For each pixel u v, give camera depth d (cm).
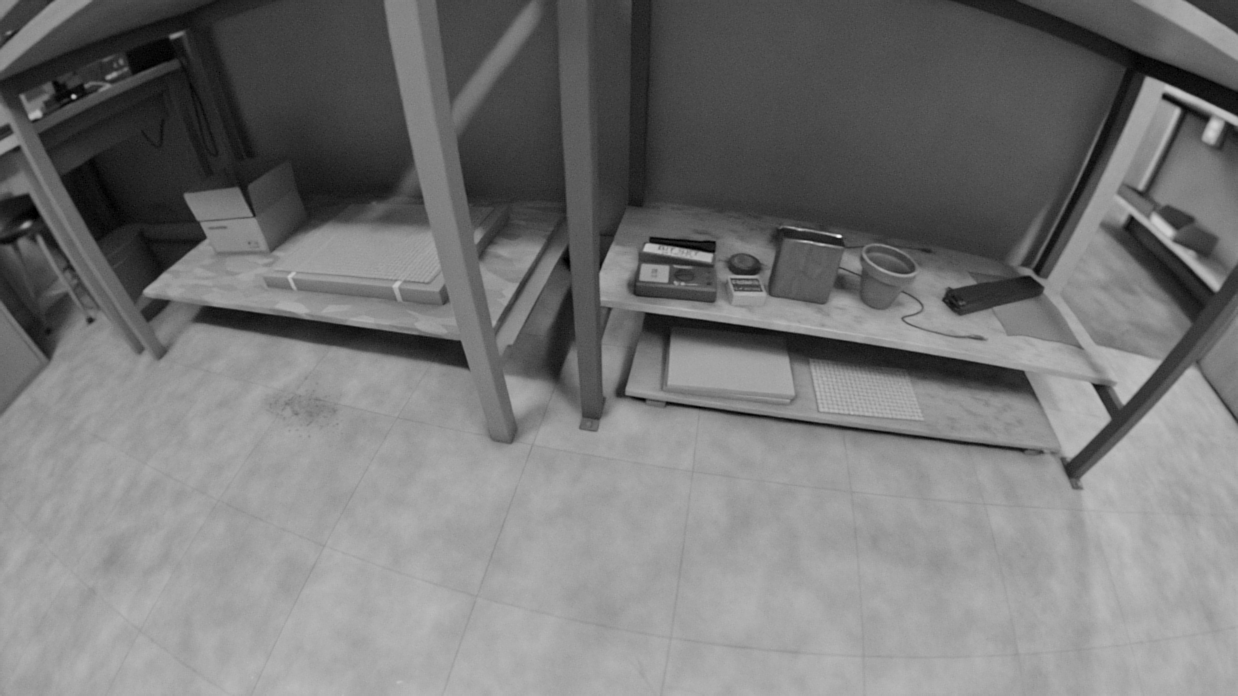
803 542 73.8
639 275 84.9
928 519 75.2
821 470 84.0
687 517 77.8
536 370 102.6
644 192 111.4
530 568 71.0
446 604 66.0
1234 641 43.8
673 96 97.6
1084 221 88.2
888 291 79.4
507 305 87.5
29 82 50.8
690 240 96.2
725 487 82.0
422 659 59.4
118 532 66.6
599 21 88.2
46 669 43.3
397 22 38.4
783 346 96.9
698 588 68.8
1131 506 71.3
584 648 62.1
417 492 80.2
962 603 63.2
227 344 108.9
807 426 91.6
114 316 95.4
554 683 58.3
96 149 81.3
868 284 81.5
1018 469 81.5
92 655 48.3
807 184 105.5
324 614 62.6
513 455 86.7
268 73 104.3
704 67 91.6
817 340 102.9
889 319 82.1
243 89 108.3
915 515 76.0
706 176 110.0
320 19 92.6
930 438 88.5
